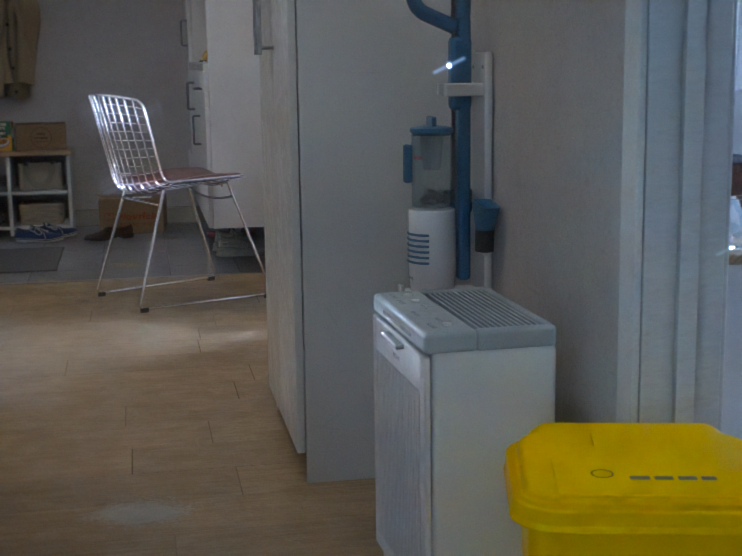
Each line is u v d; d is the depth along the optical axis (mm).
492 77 2360
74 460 2897
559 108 2007
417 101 2618
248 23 5189
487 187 2394
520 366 1867
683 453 1508
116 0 6772
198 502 2613
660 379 1737
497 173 2367
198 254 5893
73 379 3629
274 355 3098
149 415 3253
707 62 1668
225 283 5132
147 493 2671
